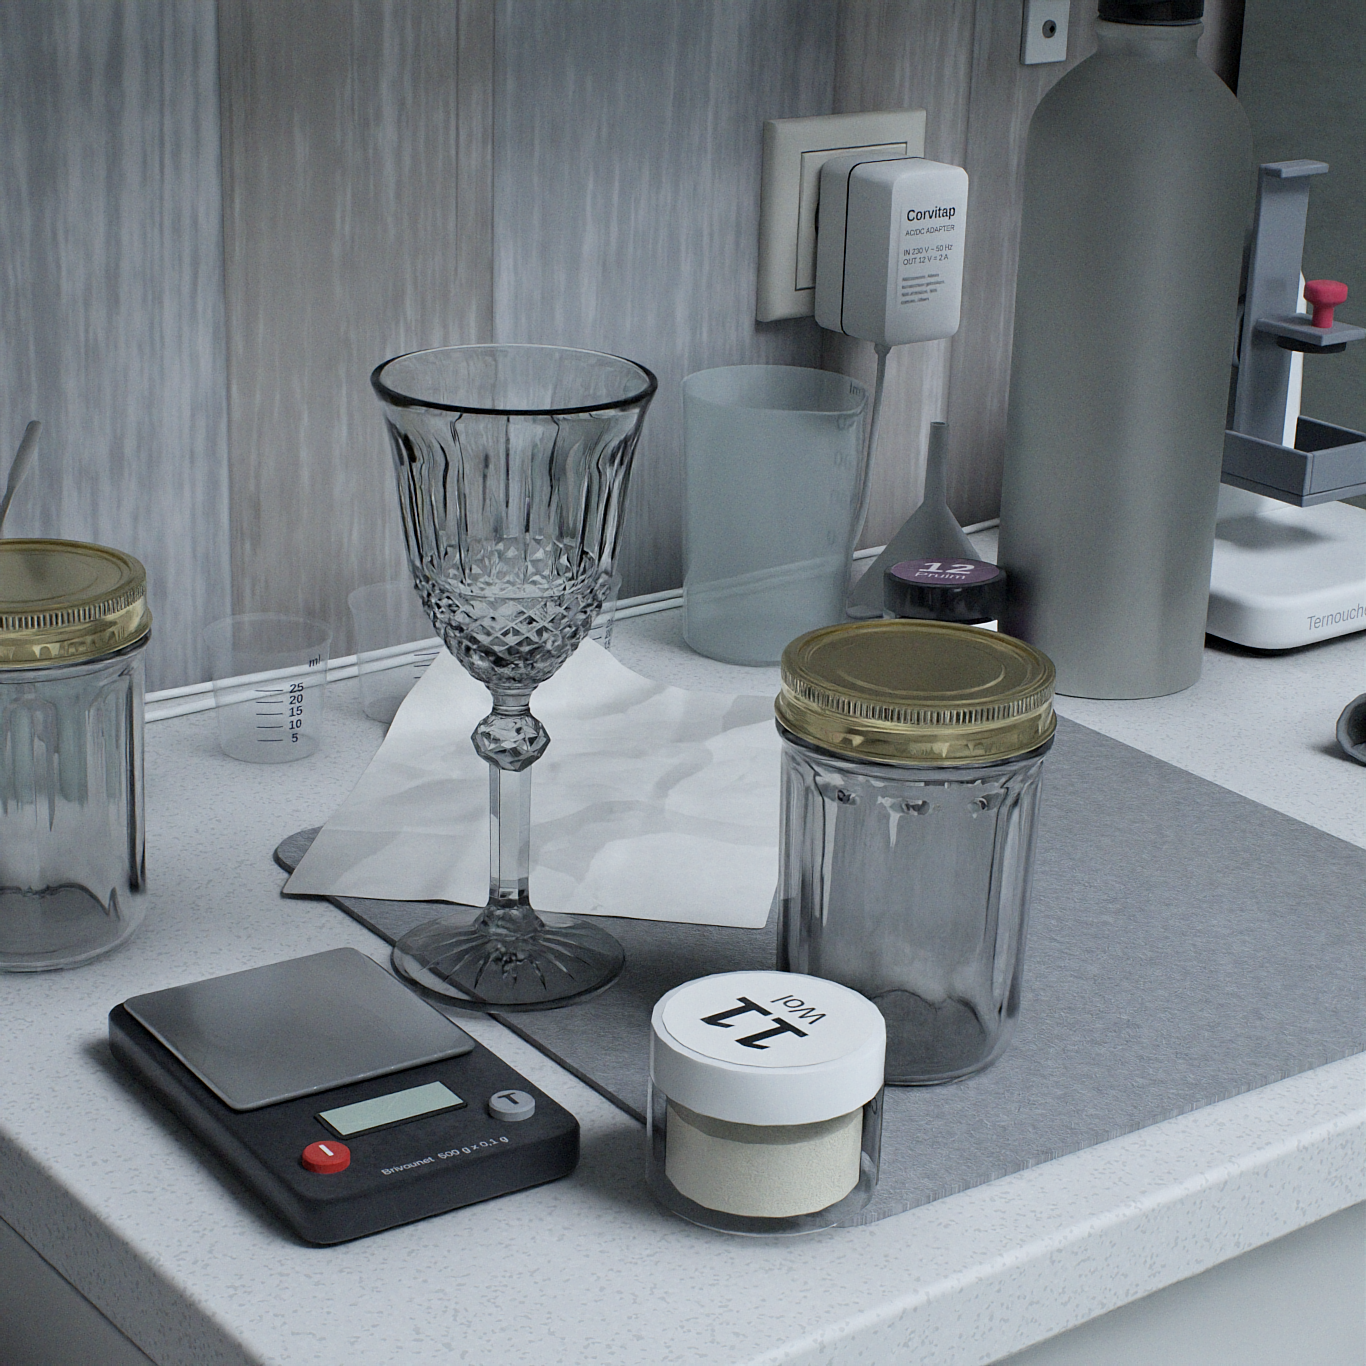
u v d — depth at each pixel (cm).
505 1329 66.7
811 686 74.8
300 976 79.9
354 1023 77.3
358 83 104.5
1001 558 109.6
